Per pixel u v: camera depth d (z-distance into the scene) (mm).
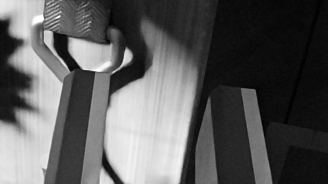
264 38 1220
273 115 1320
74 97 131
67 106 129
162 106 299
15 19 286
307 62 1232
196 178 145
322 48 1208
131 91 297
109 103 304
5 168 344
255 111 135
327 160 1362
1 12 286
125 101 302
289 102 1294
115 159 324
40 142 328
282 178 1415
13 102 315
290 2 1166
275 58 1241
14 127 325
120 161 325
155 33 277
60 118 127
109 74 138
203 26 271
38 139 327
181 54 281
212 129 132
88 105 129
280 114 1315
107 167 329
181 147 312
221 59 1265
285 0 1166
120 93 299
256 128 131
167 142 311
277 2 1171
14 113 319
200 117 1359
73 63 294
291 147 1360
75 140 121
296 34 1202
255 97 139
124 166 326
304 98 1281
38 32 275
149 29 276
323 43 1202
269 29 1207
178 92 293
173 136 308
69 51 291
